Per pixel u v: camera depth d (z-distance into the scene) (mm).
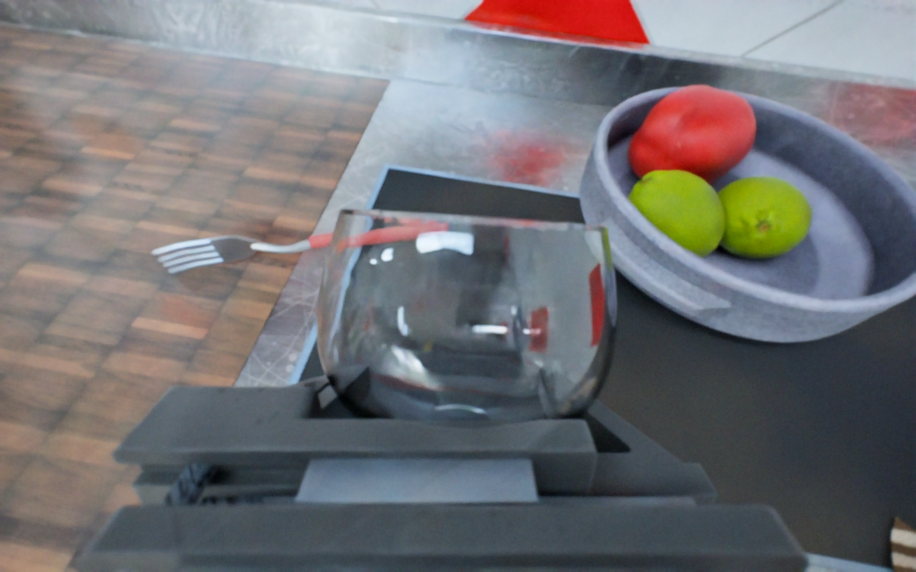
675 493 90
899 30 362
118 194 320
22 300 261
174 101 397
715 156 284
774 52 391
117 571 59
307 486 67
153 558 57
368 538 58
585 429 75
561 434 74
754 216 265
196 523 60
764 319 231
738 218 271
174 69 430
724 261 303
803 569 58
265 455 72
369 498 66
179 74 425
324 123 390
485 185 348
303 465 73
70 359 240
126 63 432
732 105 285
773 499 216
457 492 67
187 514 61
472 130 399
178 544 57
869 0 348
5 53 430
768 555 56
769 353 268
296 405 80
